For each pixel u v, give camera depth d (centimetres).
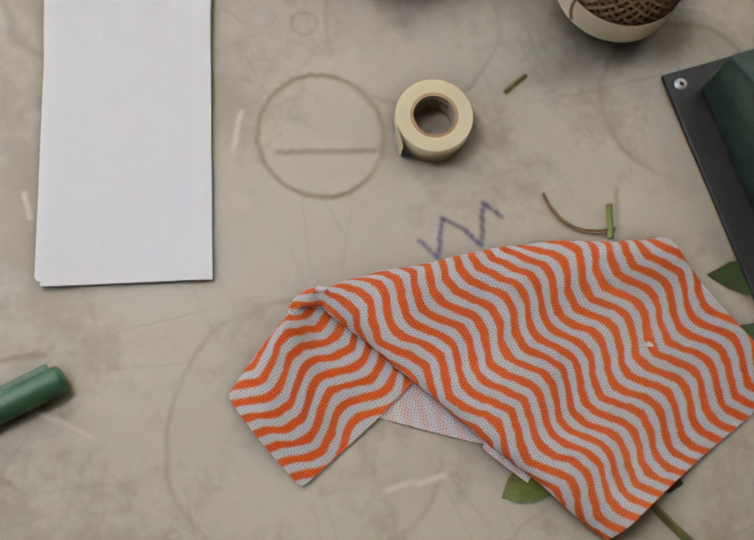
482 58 69.5
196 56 67.6
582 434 62.7
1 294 63.4
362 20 69.6
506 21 70.3
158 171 65.6
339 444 62.3
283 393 61.8
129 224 64.6
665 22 71.1
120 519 60.6
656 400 64.2
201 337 63.5
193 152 66.0
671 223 67.4
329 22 69.4
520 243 66.4
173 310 63.8
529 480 62.6
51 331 63.0
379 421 63.0
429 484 62.2
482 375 62.6
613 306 65.0
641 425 63.7
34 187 65.2
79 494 60.7
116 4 68.2
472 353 63.0
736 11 71.7
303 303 62.9
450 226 66.4
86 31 67.6
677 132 69.1
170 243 64.4
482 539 61.7
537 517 62.2
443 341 62.9
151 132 66.2
